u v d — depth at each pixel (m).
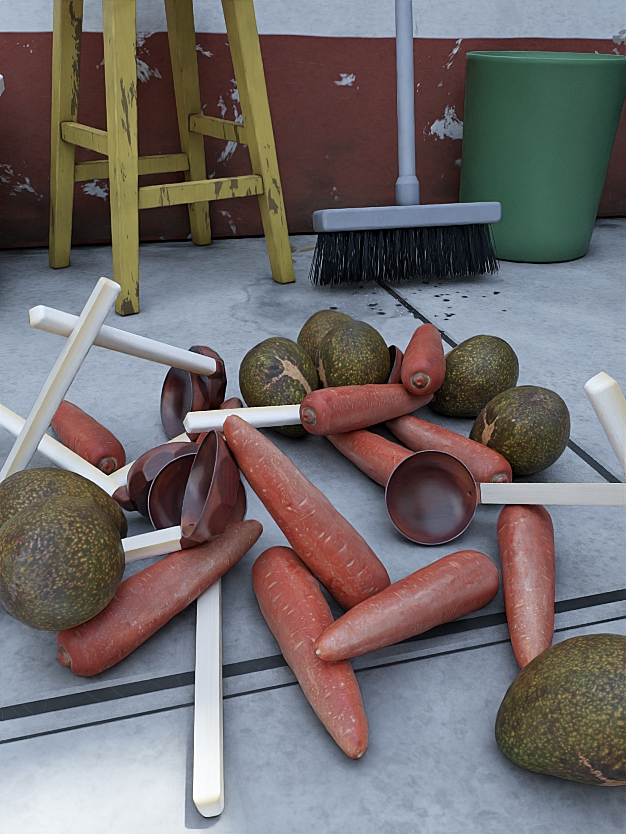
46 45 1.166
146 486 0.568
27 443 0.565
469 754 0.420
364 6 1.261
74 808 0.387
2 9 1.131
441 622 0.480
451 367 0.738
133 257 0.994
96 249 1.292
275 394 0.698
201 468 0.526
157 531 0.513
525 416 0.619
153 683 0.463
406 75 1.059
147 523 0.604
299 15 1.241
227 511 0.476
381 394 0.680
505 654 0.486
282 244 1.119
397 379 0.730
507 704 0.407
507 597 0.500
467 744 0.425
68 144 1.105
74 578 0.412
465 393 0.731
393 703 0.450
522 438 0.619
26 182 1.243
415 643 0.493
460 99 1.372
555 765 0.383
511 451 0.629
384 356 0.717
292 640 0.456
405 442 0.702
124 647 0.458
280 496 0.485
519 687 0.405
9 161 1.222
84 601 0.417
